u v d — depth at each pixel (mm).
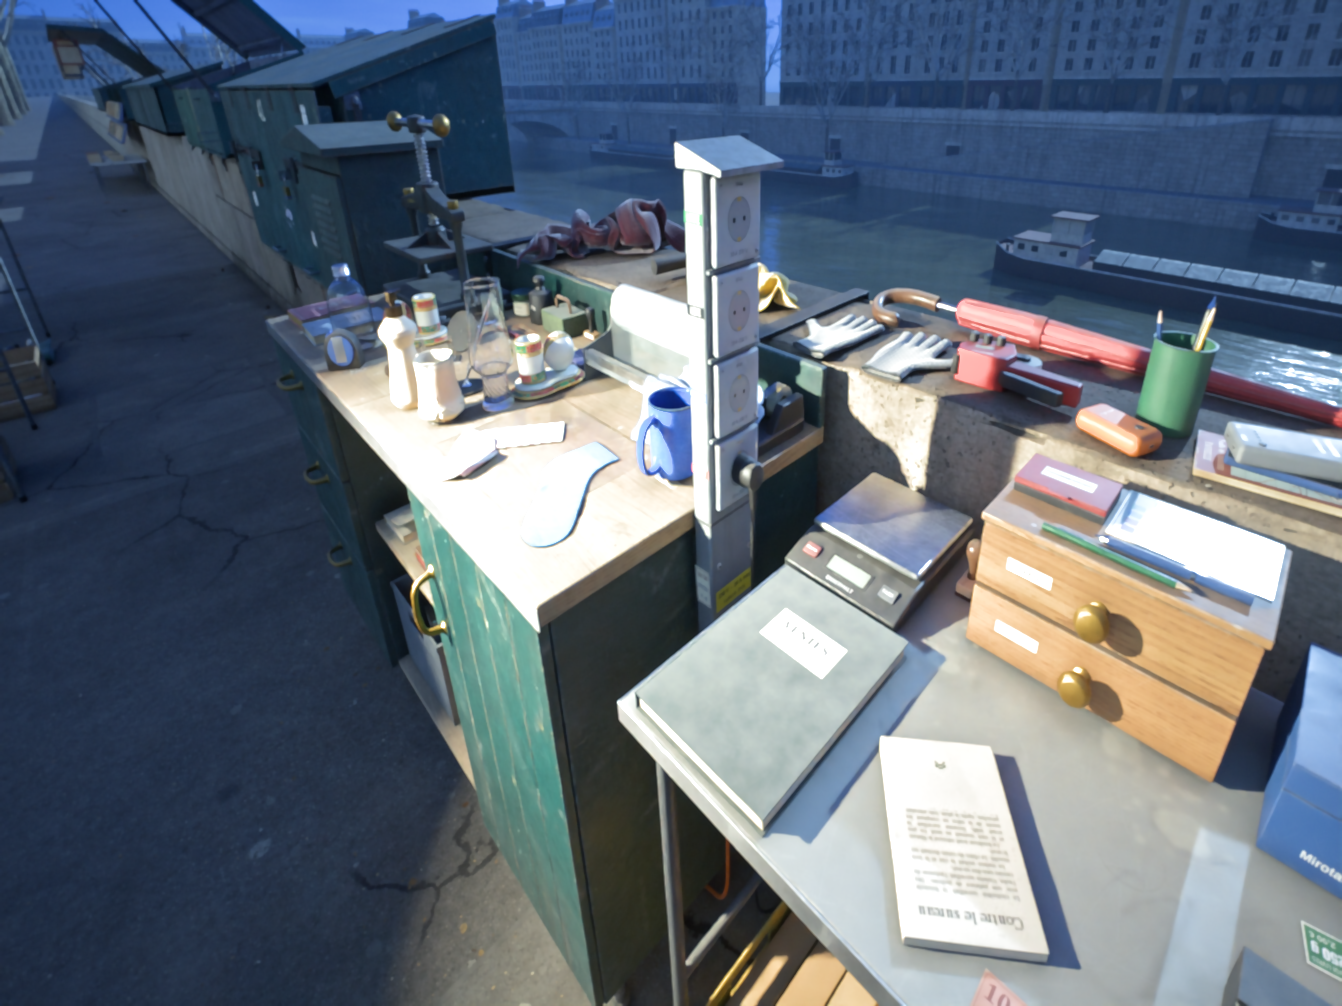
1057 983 491
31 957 1263
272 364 3967
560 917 1087
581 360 1364
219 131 4372
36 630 2033
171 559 2334
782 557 1156
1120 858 569
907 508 942
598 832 958
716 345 796
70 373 3884
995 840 572
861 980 512
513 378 1329
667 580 929
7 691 1827
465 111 2629
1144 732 654
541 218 2329
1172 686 625
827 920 530
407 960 1256
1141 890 546
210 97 4291
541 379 1255
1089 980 492
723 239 754
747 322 826
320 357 1446
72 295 5369
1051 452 880
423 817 1501
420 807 1522
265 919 1319
